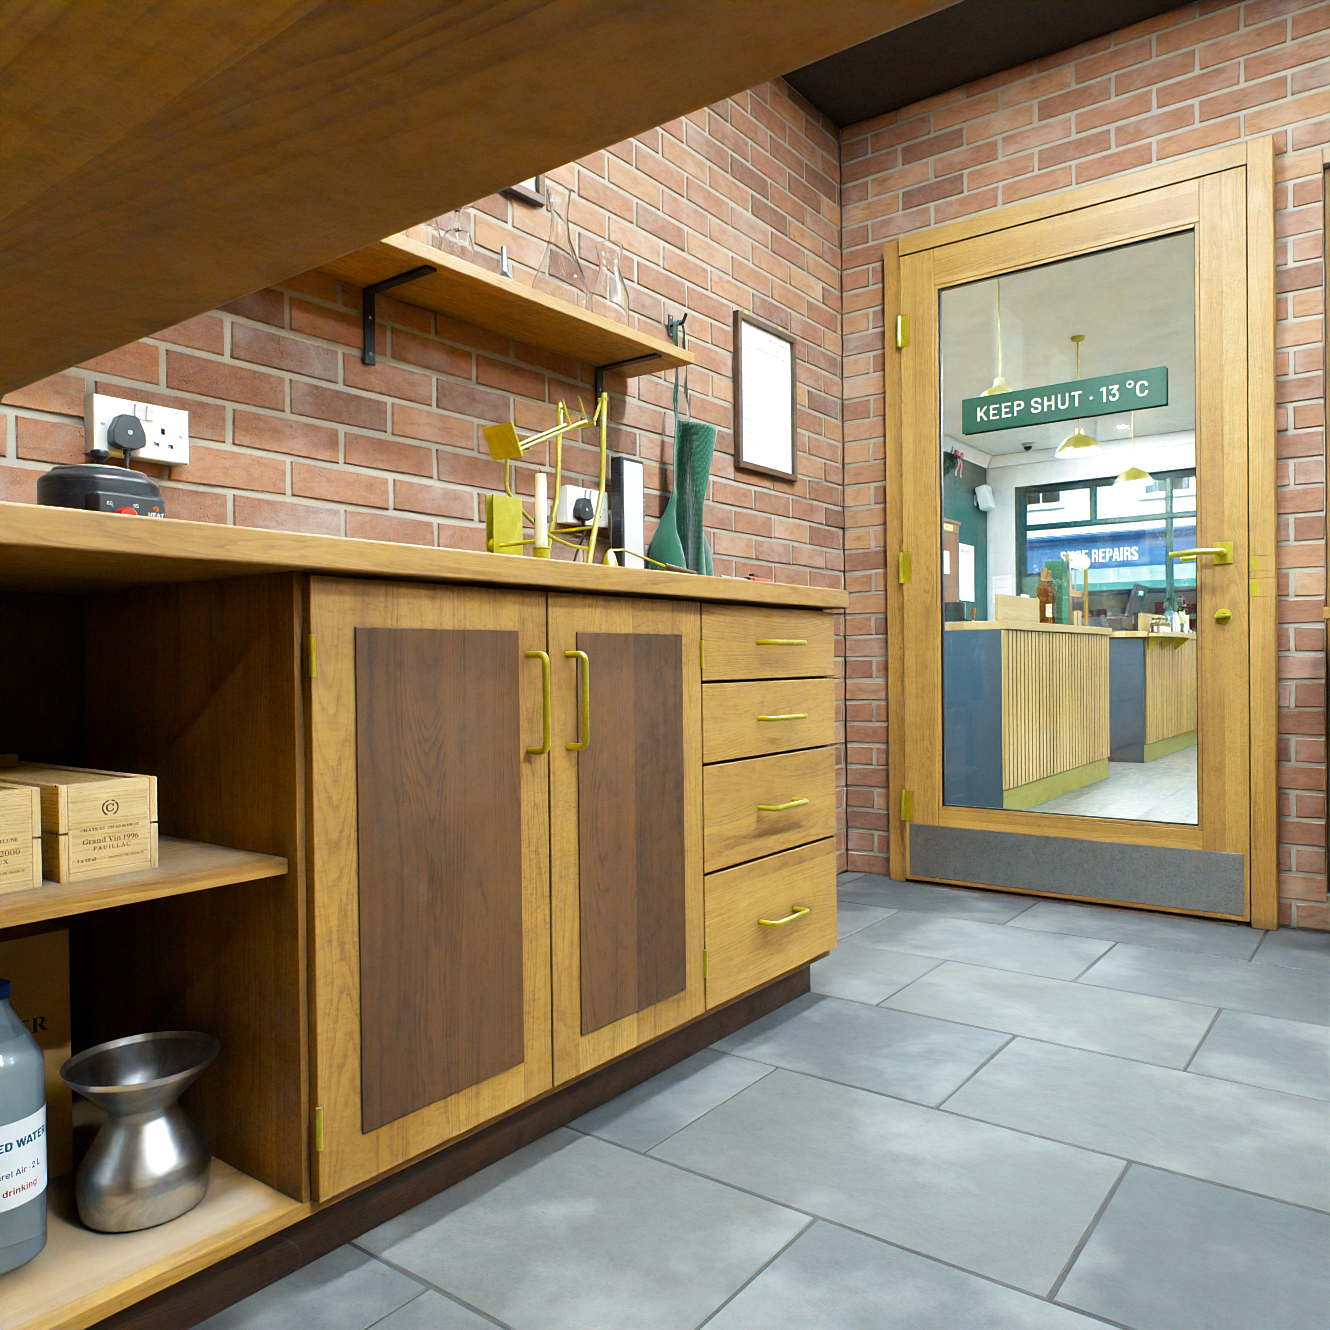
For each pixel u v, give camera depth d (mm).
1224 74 2836
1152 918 2892
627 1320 1154
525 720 1478
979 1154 1529
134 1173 1150
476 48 185
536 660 1497
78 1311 1010
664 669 1741
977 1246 1291
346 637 1235
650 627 1715
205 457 1709
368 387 1972
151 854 1160
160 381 1653
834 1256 1272
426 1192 1417
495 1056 1425
